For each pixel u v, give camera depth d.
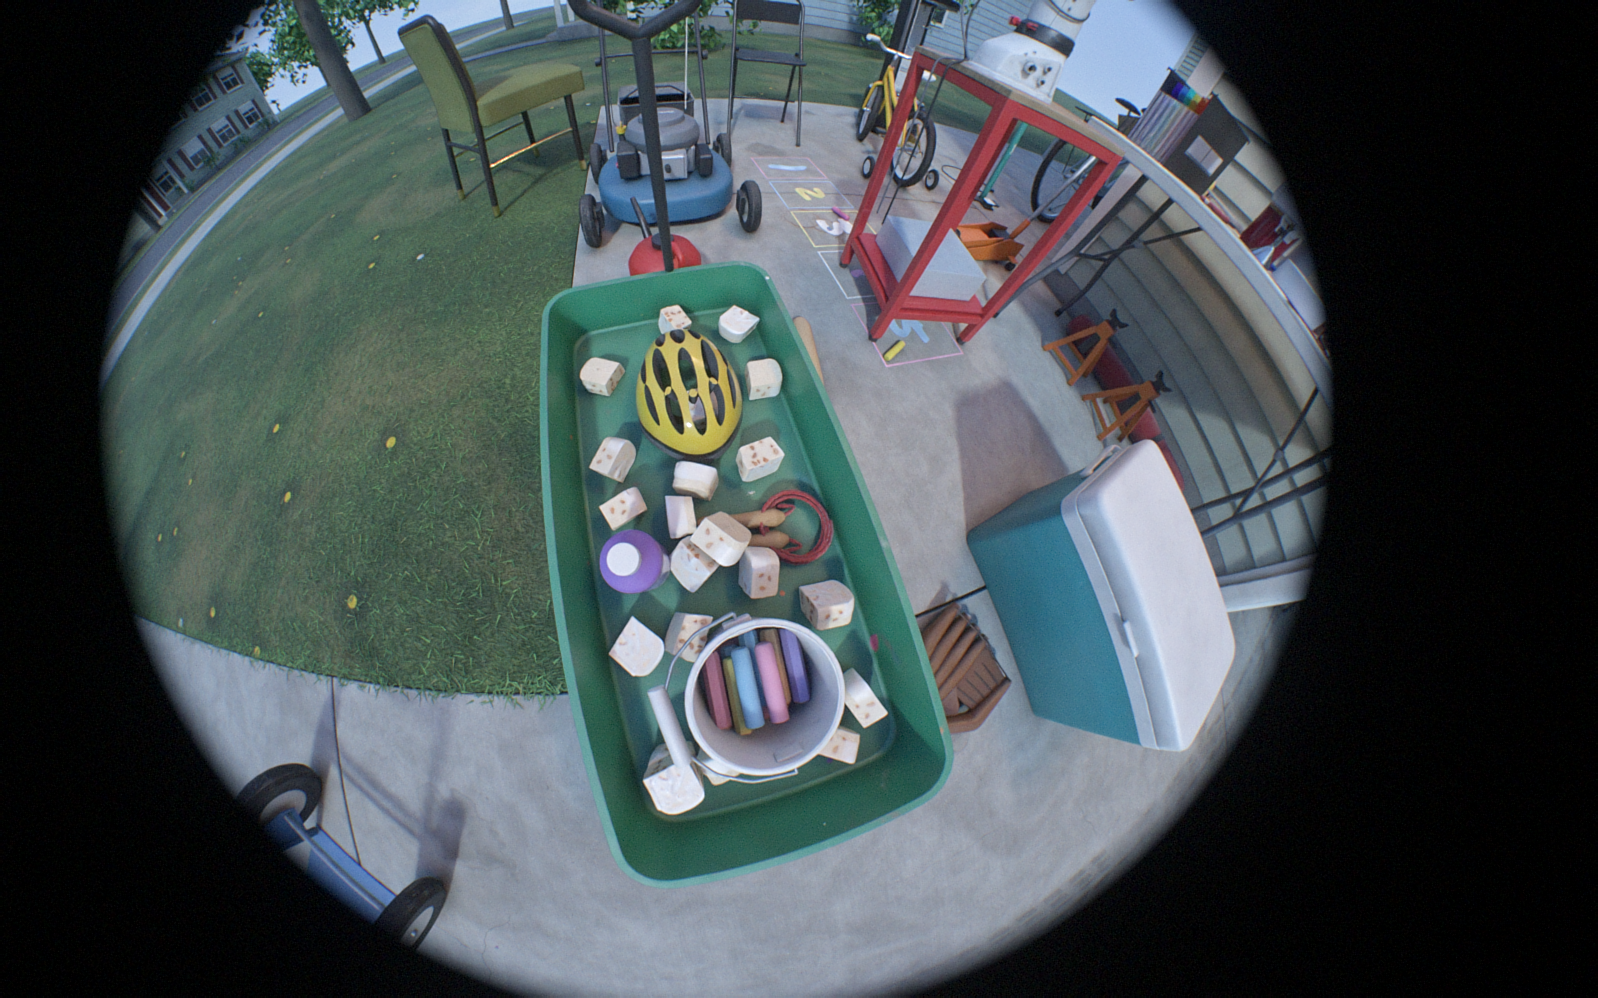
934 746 0.289
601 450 0.493
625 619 0.432
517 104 0.988
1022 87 0.397
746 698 0.325
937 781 0.254
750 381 0.576
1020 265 0.716
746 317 0.645
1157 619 0.285
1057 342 0.982
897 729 0.358
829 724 0.281
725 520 0.443
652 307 0.652
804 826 0.258
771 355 0.632
